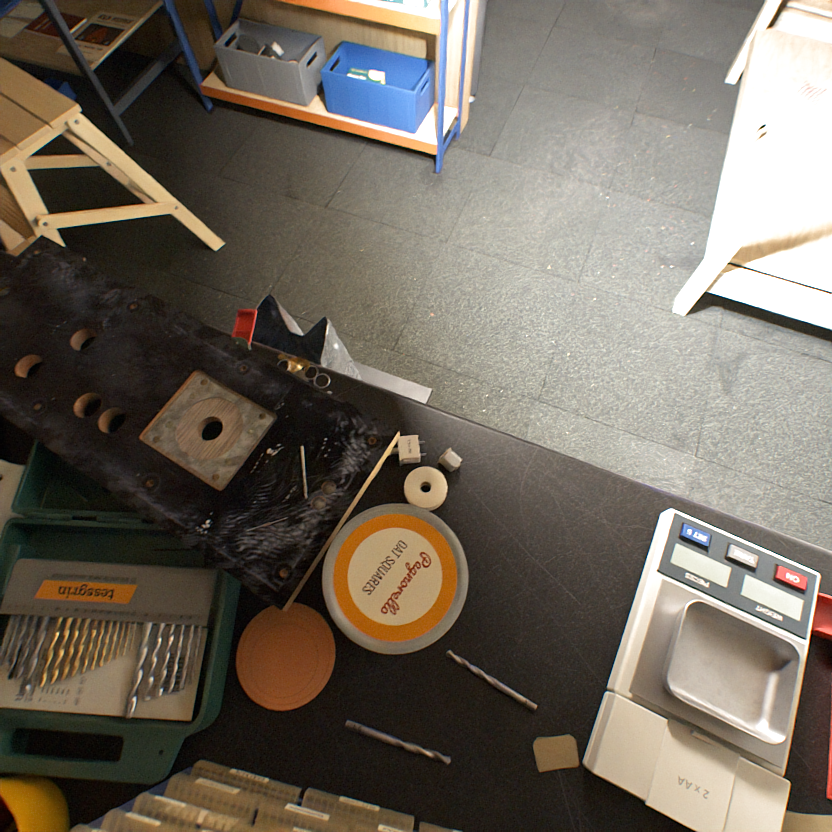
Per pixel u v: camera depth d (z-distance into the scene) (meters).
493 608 0.487
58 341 0.558
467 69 1.862
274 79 1.928
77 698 0.450
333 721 0.450
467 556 0.507
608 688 0.445
